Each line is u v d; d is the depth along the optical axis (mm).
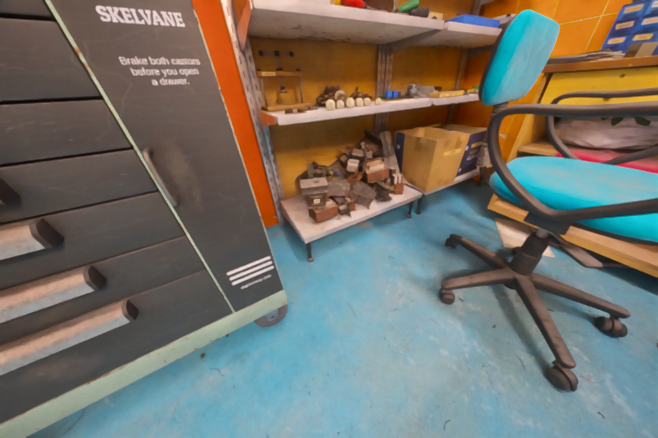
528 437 484
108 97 273
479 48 1393
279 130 1041
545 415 514
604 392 546
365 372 610
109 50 256
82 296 361
